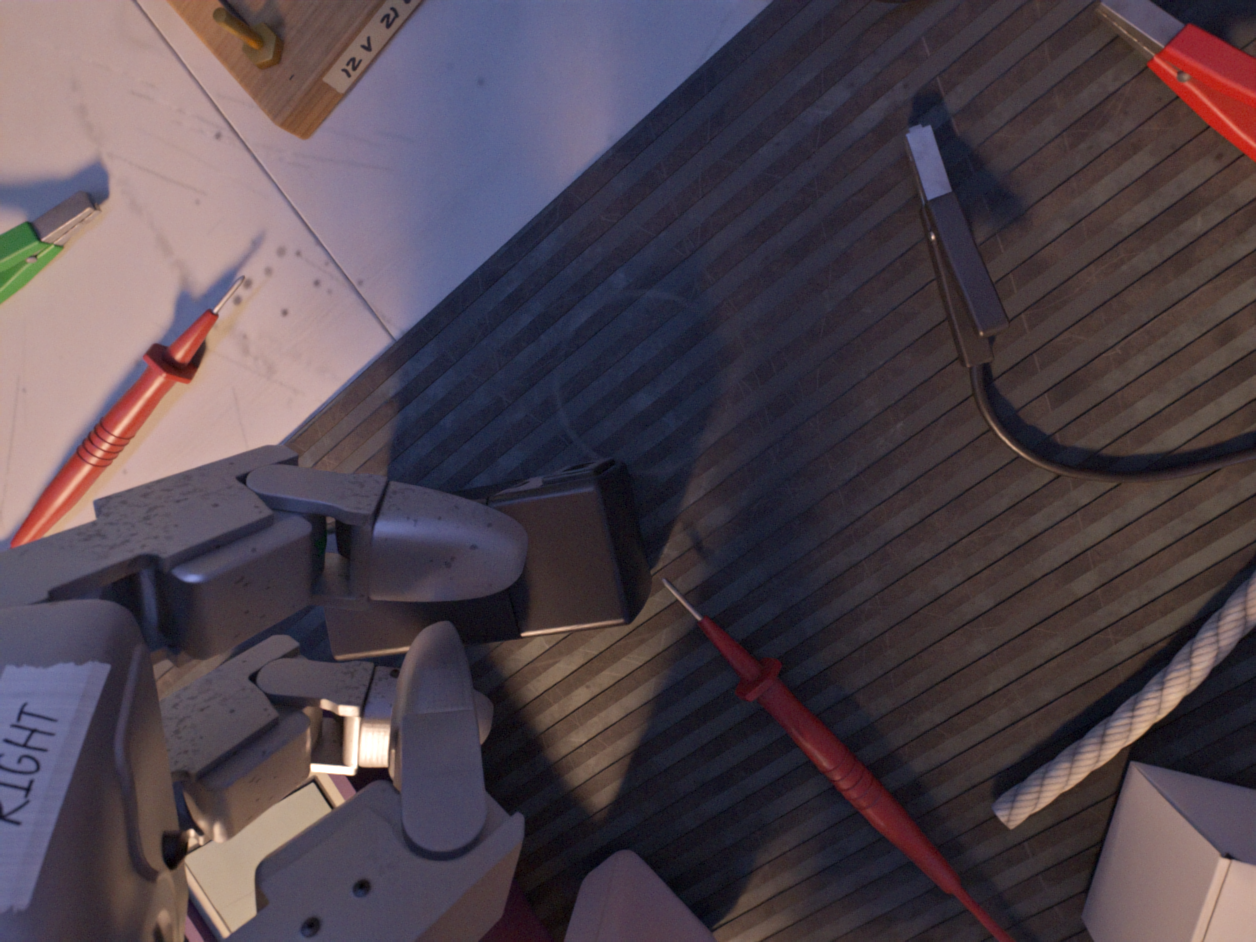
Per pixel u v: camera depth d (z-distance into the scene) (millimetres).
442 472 231
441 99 217
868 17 190
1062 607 200
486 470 228
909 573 207
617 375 215
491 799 119
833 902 225
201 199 236
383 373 229
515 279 217
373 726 160
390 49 218
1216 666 194
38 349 257
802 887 226
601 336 215
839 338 202
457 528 137
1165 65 173
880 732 214
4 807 73
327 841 104
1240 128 172
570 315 216
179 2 212
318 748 170
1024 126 186
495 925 223
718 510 215
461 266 223
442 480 231
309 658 250
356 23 203
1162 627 196
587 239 211
